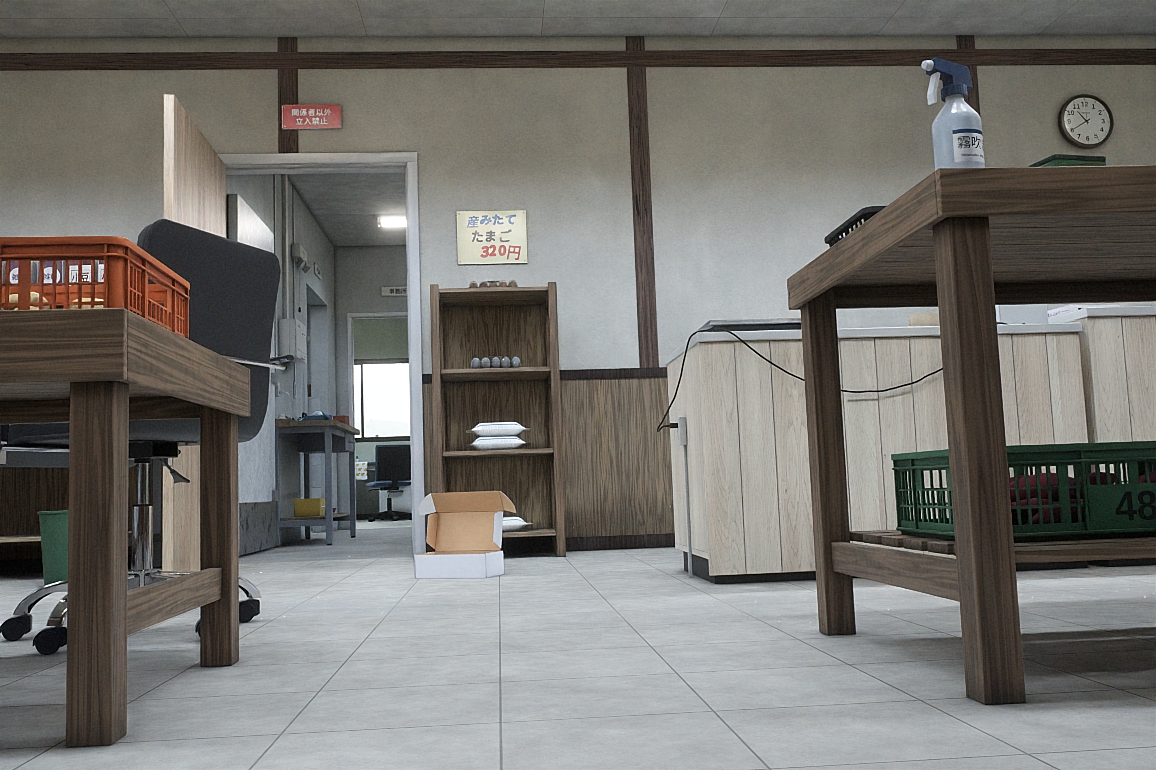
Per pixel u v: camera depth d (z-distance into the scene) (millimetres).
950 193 1463
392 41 5340
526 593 3149
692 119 5415
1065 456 1645
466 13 5106
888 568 1798
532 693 1610
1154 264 2106
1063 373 3343
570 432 5201
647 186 5356
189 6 4930
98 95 5200
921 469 1851
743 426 3248
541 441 5174
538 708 1499
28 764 1280
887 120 5493
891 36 5543
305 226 8307
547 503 5144
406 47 5342
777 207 5400
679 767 1161
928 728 1298
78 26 5095
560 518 4754
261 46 5287
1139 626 2064
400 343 13482
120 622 1409
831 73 5497
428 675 1801
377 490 13217
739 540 3211
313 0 4915
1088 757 1142
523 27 5284
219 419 2024
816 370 2142
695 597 2872
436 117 5316
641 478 5203
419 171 5280
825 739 1262
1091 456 1649
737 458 3237
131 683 1828
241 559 5454
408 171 5265
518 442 4869
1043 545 1569
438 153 5297
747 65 5462
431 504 4028
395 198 8265
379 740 1339
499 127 5335
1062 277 2212
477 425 4880
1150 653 1762
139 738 1400
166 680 1846
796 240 5389
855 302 2230
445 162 5295
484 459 5144
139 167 5179
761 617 2400
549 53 5389
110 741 1364
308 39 5308
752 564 3206
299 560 5188
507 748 1274
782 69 5479
